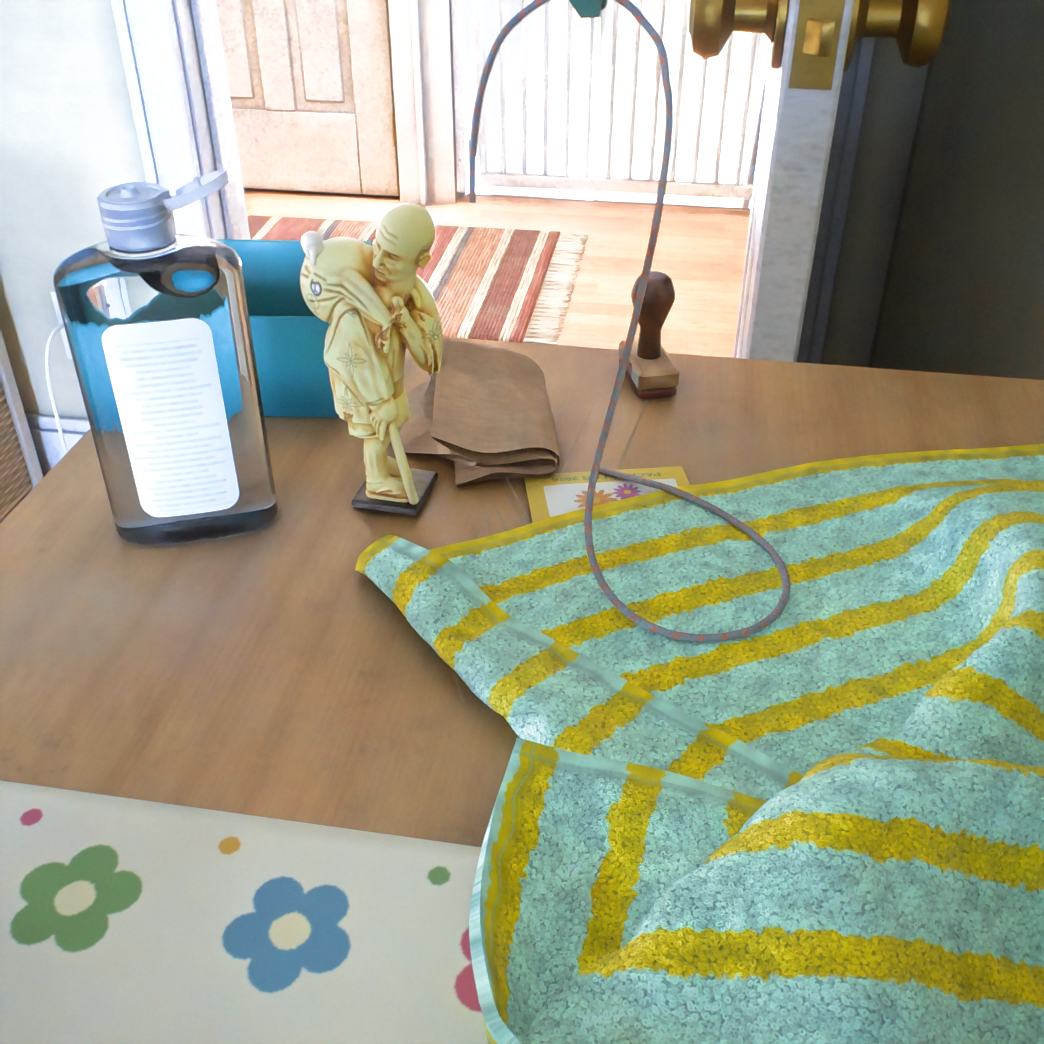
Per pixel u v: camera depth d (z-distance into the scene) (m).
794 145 0.656
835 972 0.307
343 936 0.350
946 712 0.397
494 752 0.413
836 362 1.585
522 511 0.542
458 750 0.414
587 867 0.356
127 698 0.438
